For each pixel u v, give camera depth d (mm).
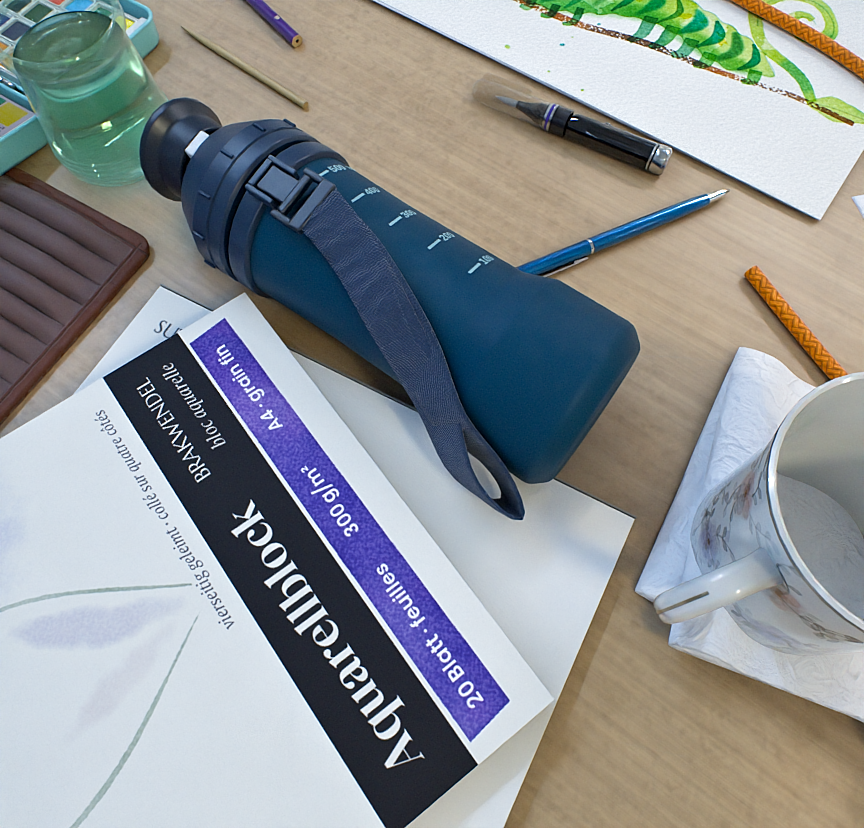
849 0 407
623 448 303
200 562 261
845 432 244
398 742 237
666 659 269
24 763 235
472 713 240
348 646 249
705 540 258
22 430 283
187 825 228
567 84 383
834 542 275
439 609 254
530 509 283
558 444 243
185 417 285
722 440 288
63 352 323
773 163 360
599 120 377
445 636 250
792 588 204
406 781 232
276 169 270
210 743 237
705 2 408
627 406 311
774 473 202
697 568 266
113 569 261
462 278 257
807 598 199
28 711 242
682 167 364
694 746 257
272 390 289
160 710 241
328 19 410
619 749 256
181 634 251
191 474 275
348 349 323
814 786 251
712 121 371
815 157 361
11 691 244
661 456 301
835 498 282
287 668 246
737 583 202
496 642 249
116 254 338
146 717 241
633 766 254
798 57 389
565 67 388
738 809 248
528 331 243
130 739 238
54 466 277
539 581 271
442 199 357
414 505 284
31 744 238
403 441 295
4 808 230
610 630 273
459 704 241
